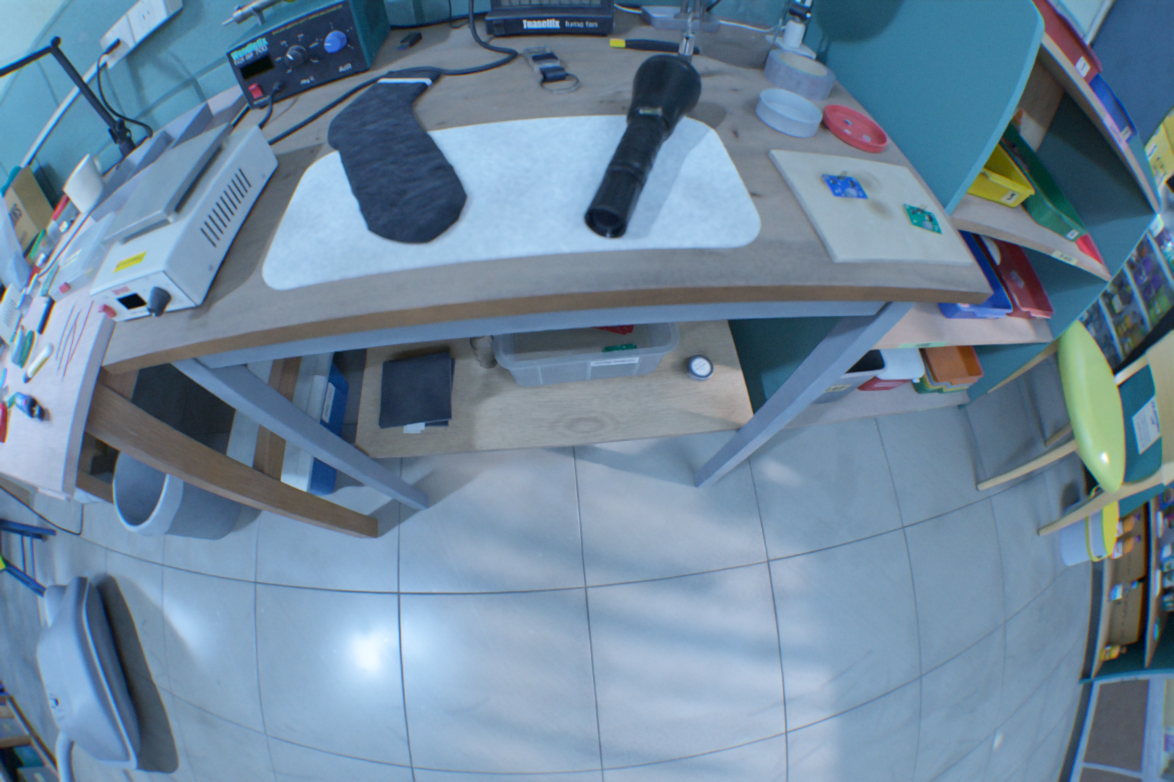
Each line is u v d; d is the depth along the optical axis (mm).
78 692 282
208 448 408
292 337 227
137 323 223
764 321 787
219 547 842
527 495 919
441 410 659
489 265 228
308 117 322
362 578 835
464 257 228
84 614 500
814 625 781
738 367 708
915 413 988
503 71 334
